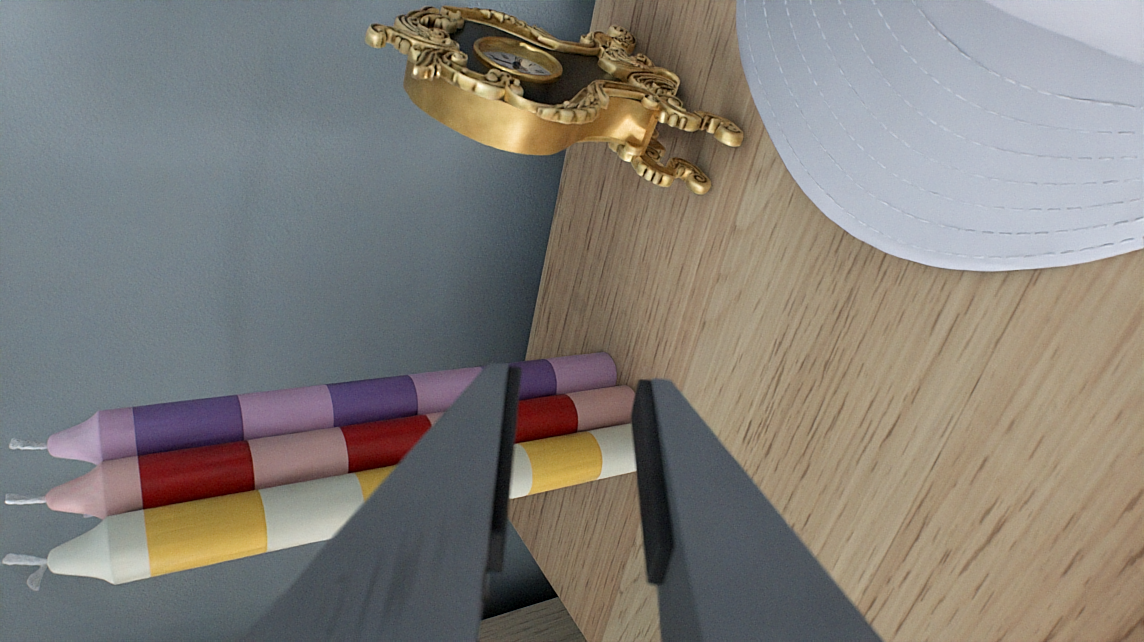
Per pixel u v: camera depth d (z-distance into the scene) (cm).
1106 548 16.1
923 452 19.8
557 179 38.4
